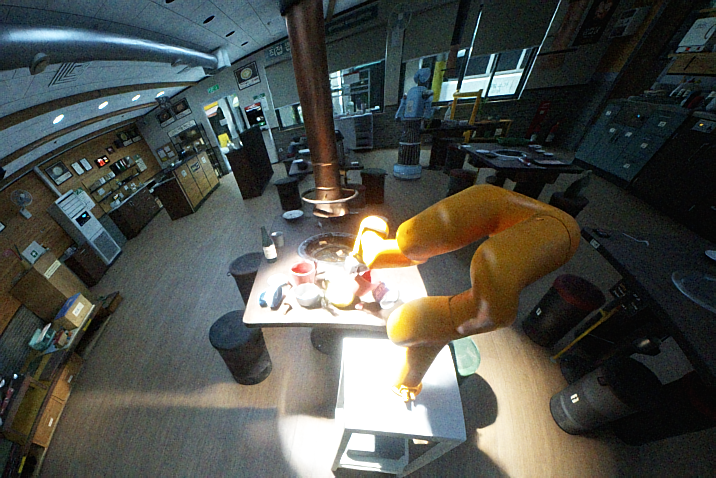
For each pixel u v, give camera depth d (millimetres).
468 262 1200
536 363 790
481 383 984
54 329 3164
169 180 3042
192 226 3365
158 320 2459
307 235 1028
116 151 3284
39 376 2652
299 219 1123
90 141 2673
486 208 133
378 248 384
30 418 2410
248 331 1277
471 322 240
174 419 1843
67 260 3434
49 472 2346
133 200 3992
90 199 3392
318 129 404
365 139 2459
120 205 3755
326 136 420
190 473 1621
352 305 768
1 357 2998
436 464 1011
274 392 1581
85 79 859
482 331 235
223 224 2939
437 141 1389
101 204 3655
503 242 119
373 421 644
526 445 748
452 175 1125
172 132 3332
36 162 1929
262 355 1450
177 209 3687
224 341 1320
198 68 1633
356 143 2765
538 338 773
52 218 2922
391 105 1751
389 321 445
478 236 166
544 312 659
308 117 378
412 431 582
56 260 2456
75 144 2434
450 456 983
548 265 100
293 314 861
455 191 1234
